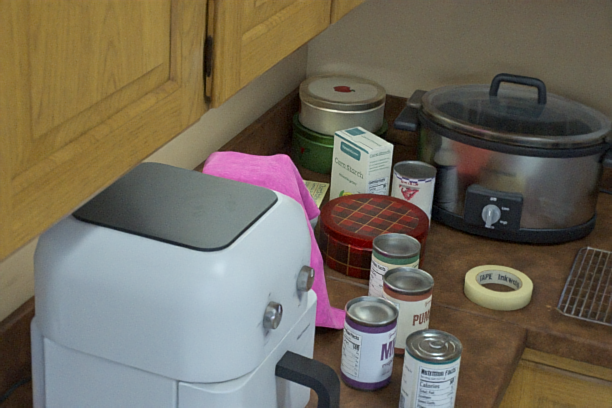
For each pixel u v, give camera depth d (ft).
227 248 4.528
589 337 6.236
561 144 6.870
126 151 3.859
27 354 5.560
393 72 8.333
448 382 5.332
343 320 6.212
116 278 4.516
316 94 7.843
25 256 5.503
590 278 6.824
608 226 7.459
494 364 5.942
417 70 8.263
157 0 3.856
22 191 3.326
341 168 7.249
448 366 5.285
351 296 6.461
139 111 3.900
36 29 3.234
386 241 6.297
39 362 4.931
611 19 7.663
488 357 5.997
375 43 8.304
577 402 6.490
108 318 4.575
